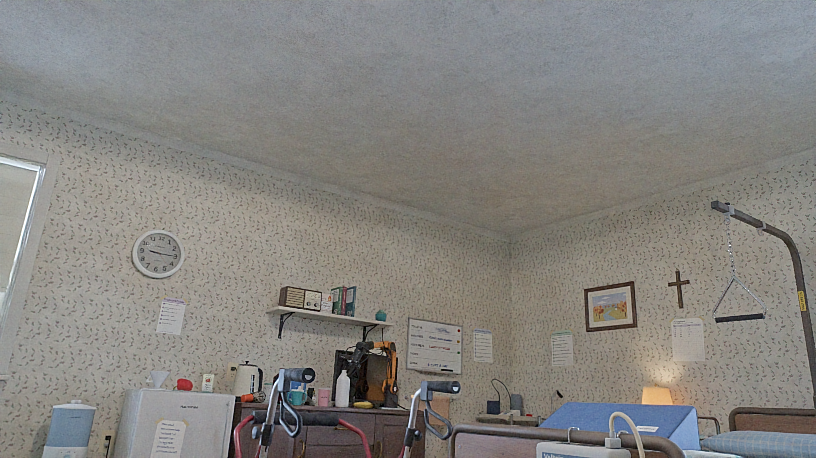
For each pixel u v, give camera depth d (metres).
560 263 4.772
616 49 2.537
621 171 3.785
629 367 4.046
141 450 2.751
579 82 2.802
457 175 3.986
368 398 3.904
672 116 3.070
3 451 2.837
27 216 3.128
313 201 4.187
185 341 3.452
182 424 2.882
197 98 3.138
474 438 2.026
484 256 5.086
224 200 3.792
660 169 3.724
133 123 3.467
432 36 2.514
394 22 2.435
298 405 3.290
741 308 3.509
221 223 3.745
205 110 3.265
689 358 3.706
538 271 4.956
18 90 3.152
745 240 3.577
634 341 4.058
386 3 2.323
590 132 3.288
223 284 3.664
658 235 4.081
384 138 3.493
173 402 2.881
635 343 4.048
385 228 4.515
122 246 3.364
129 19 2.505
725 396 3.476
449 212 4.740
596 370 4.263
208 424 2.954
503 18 2.376
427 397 1.789
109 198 3.381
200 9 2.417
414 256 4.623
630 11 2.296
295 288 3.761
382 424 3.593
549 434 1.750
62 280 3.147
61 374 3.049
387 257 4.464
